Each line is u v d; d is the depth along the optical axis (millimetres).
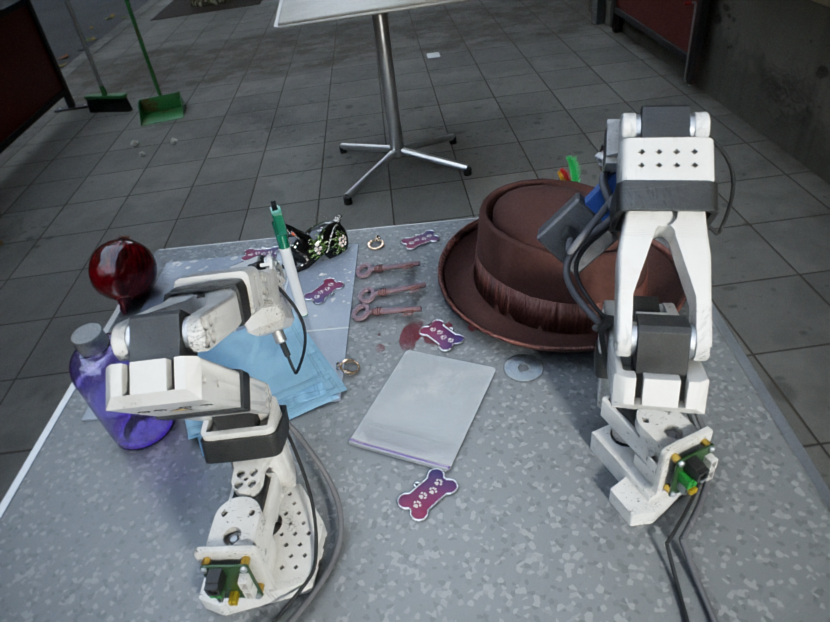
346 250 824
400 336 676
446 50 4016
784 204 2131
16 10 3445
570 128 2827
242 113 3488
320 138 3061
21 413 1719
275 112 3438
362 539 487
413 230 850
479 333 666
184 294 409
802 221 2037
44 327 2039
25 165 3248
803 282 1791
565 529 474
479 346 650
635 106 2950
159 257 870
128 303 761
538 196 685
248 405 389
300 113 3379
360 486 527
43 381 1819
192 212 2580
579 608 425
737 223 2070
